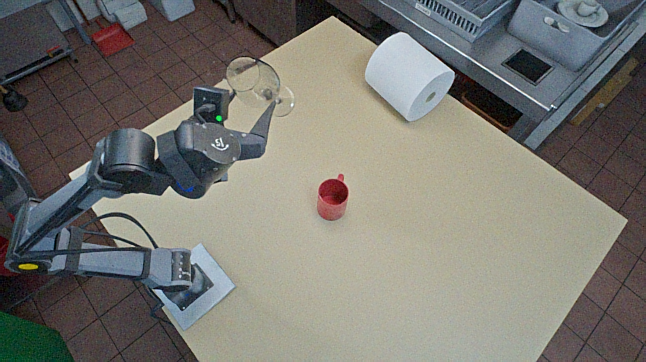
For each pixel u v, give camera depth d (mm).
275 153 1097
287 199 1020
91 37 2641
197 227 972
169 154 392
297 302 882
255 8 2387
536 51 1368
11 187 1809
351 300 887
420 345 839
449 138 1140
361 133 1142
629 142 2272
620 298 1781
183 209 998
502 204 1028
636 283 1820
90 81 2424
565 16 1431
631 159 2206
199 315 849
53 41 2292
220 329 847
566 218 1010
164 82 2434
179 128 406
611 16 1478
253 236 963
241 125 1147
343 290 898
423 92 1041
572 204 1033
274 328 851
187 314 849
